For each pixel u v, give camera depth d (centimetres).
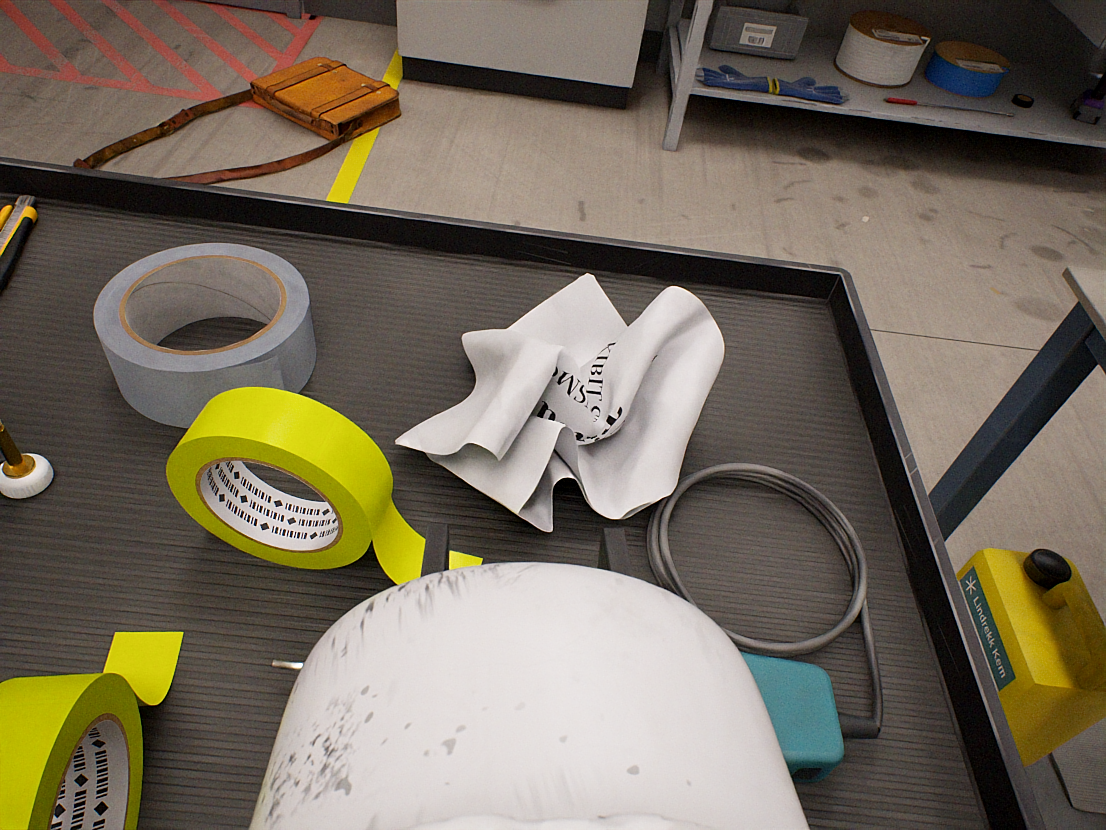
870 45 260.5
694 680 10.6
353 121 243.4
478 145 250.7
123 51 266.4
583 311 49.0
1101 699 89.9
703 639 11.6
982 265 234.8
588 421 41.4
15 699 24.5
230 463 36.9
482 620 10.8
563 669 10.1
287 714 11.2
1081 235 253.2
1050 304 224.6
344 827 8.5
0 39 262.1
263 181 223.2
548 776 8.7
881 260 230.8
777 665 34.4
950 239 243.0
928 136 291.1
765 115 288.6
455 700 9.7
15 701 24.4
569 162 249.8
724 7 262.5
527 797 8.5
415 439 41.9
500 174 240.2
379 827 8.3
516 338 42.4
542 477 42.4
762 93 253.8
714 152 265.0
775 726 32.5
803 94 252.7
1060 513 170.3
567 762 8.9
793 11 273.6
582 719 9.4
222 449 32.3
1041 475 177.5
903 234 242.0
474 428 38.1
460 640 10.5
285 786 9.7
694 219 234.9
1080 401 196.7
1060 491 174.7
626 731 9.4
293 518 38.1
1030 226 253.7
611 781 8.8
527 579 11.6
